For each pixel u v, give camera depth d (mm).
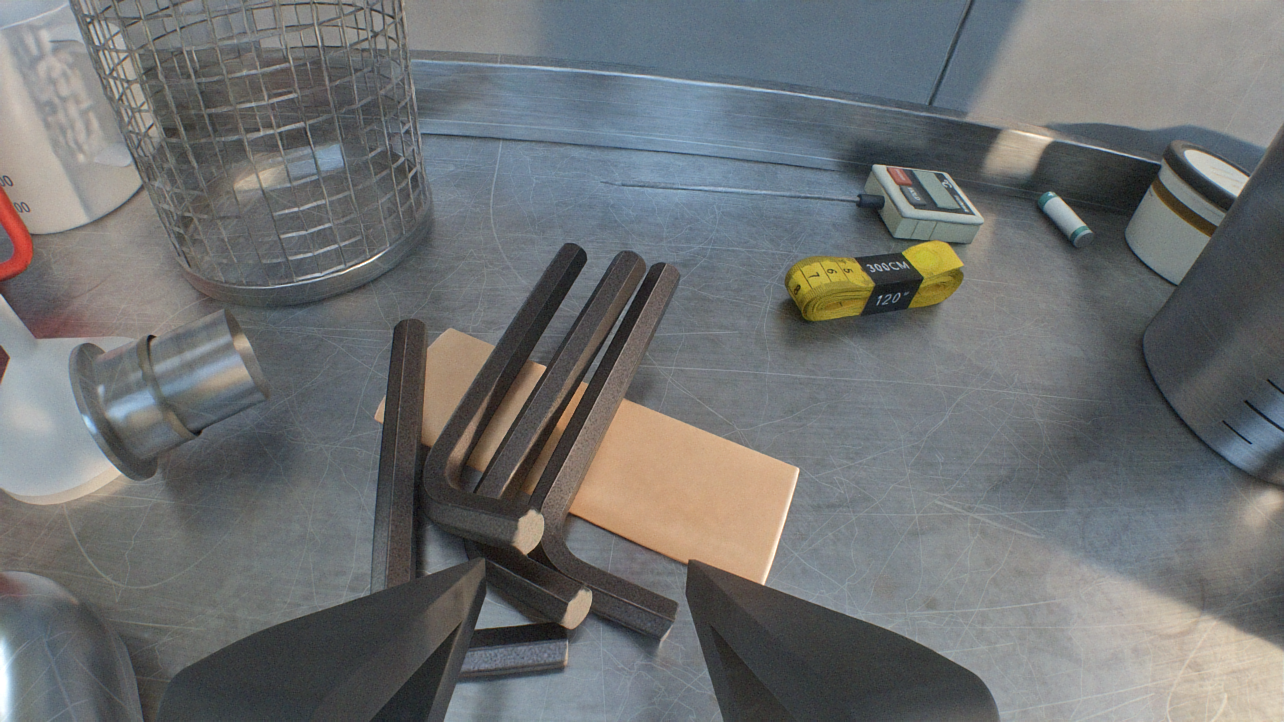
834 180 381
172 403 168
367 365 235
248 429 207
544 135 371
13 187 242
